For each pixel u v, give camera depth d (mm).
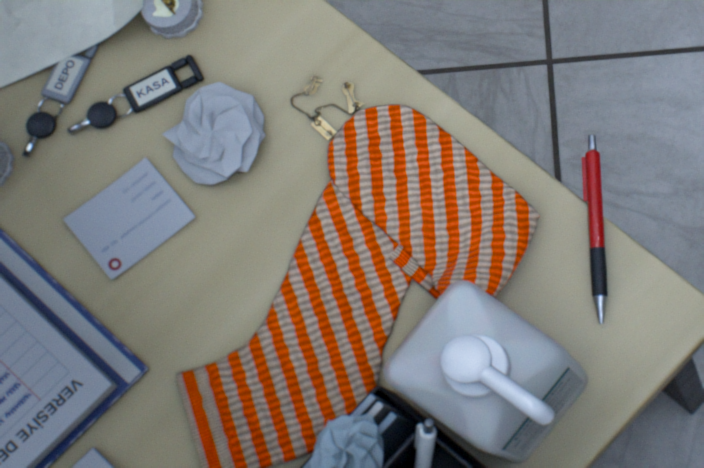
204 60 1364
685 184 2049
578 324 1265
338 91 1343
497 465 1241
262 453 1258
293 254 1304
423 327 1110
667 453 1955
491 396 1059
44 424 1270
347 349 1275
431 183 1302
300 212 1316
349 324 1280
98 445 1279
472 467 1145
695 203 2040
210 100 1334
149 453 1272
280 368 1276
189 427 1275
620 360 1254
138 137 1350
